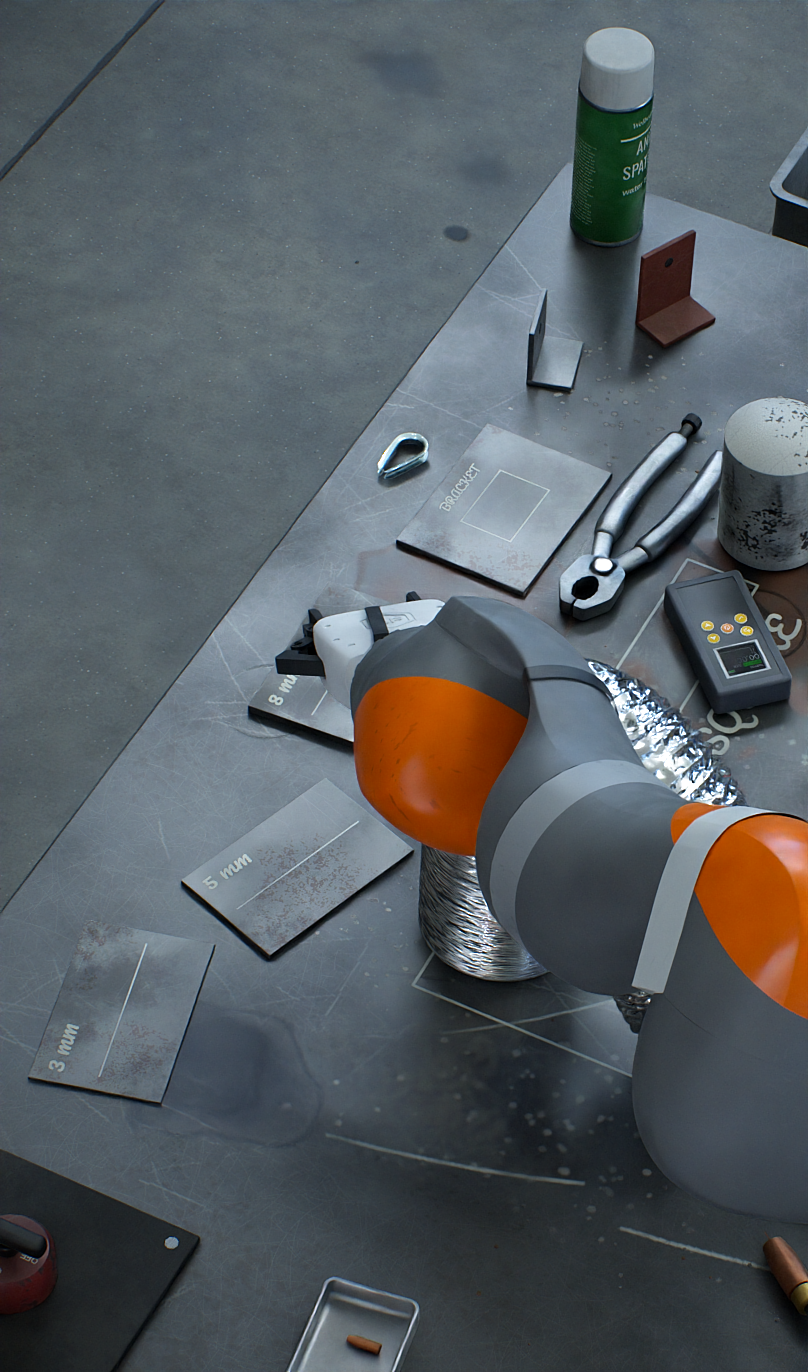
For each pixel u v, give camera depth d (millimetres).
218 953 2836
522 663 2428
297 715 2988
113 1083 2748
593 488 3179
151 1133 2724
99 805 2925
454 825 2443
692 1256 2681
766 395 3275
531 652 2434
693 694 3038
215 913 2861
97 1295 2621
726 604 3070
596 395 3263
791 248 3405
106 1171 2700
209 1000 2806
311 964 2834
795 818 2244
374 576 3104
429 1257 2668
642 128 3302
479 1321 2635
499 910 2346
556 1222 2694
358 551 3122
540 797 2327
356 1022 2801
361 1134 2734
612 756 2362
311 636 2736
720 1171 2177
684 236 3287
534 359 3255
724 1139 2165
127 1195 2687
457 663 2457
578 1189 2714
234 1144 2722
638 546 3125
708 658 3029
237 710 2998
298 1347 2587
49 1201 2671
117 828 2911
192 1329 2617
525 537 3136
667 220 3420
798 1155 2169
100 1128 2724
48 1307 2613
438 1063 2780
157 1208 2682
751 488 3064
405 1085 2765
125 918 2853
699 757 2620
